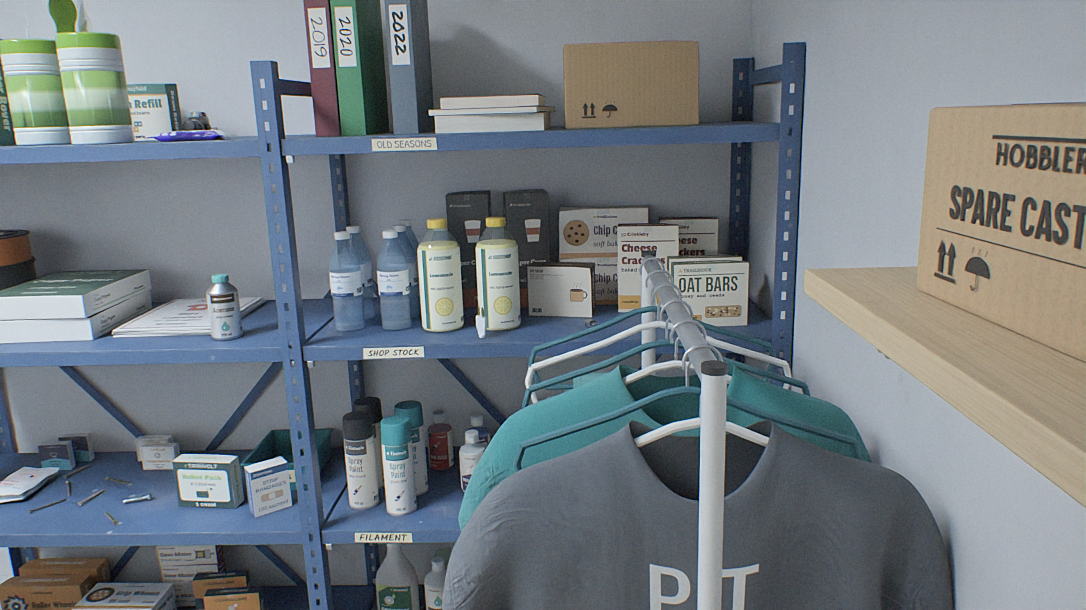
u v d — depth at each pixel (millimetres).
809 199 1410
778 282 1503
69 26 1541
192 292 2013
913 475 1003
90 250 1996
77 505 1806
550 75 1863
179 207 1963
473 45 1853
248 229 1970
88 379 2076
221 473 1749
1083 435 275
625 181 1914
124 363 1588
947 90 891
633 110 1548
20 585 2008
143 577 2207
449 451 1922
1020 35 746
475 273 1825
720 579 836
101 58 1496
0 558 2207
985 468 827
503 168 1916
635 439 884
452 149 1470
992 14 794
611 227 1785
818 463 869
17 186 1964
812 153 1387
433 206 1943
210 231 1975
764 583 888
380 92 1749
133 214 1971
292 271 1529
